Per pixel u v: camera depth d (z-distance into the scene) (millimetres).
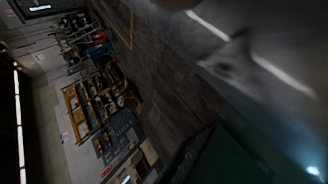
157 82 2580
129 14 2499
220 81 264
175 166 1873
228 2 199
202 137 1449
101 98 5975
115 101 5995
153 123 3808
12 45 4761
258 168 1189
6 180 3787
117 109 5387
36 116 5028
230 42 179
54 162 4228
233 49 179
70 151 4489
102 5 3692
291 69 168
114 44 4154
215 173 1106
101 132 5024
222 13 212
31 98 5444
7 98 5283
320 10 132
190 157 1331
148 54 2457
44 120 4984
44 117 5053
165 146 3671
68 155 4408
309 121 159
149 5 368
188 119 2131
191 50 299
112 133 5086
